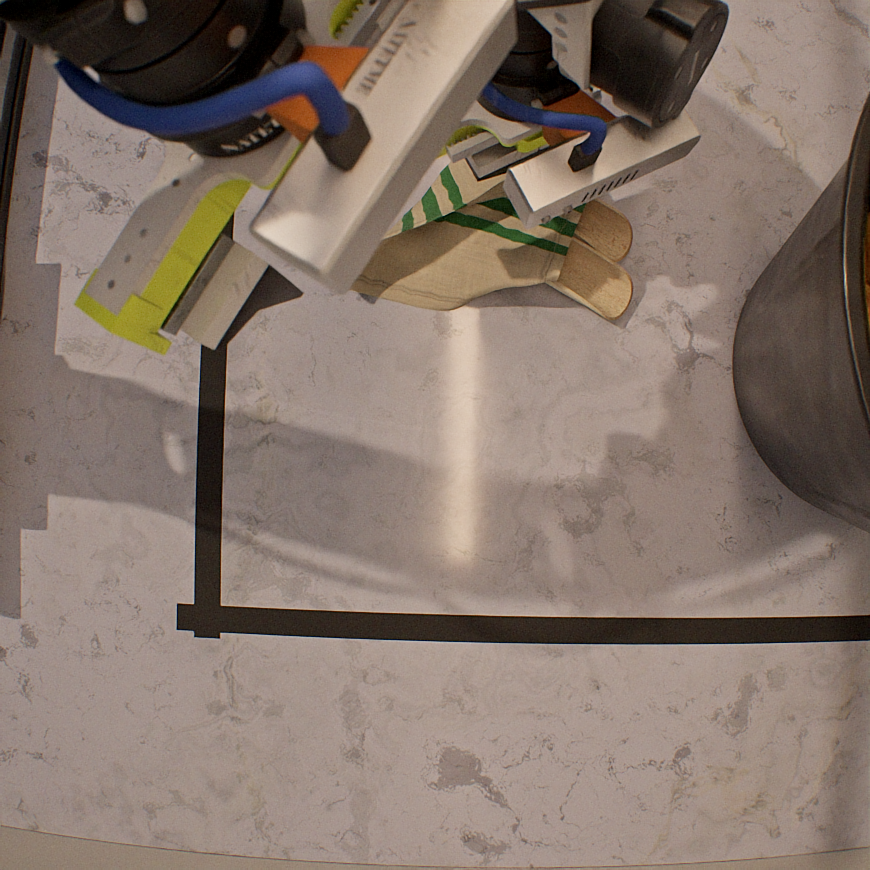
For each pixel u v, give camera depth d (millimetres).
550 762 559
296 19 234
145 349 569
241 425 567
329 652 562
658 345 568
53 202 573
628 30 310
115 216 572
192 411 567
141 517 565
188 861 540
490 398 567
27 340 569
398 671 561
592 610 562
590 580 563
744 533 564
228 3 209
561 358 568
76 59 187
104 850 542
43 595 563
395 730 560
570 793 558
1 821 557
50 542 564
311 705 560
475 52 207
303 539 564
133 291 271
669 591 563
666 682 560
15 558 564
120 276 272
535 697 560
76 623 562
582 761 559
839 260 305
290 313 569
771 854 556
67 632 562
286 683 561
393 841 557
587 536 564
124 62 209
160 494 565
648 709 560
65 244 571
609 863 556
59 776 558
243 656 561
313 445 566
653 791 558
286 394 568
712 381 568
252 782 558
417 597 563
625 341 569
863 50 576
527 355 568
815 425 402
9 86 547
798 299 401
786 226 571
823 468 423
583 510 565
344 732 560
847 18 577
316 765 559
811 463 442
